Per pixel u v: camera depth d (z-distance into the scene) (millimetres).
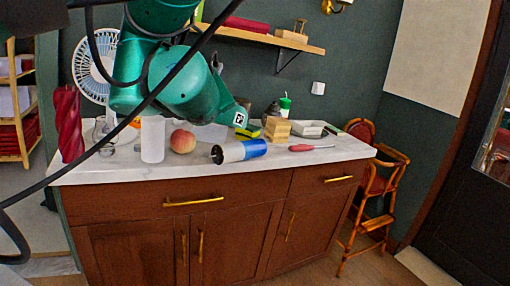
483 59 1160
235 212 883
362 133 1580
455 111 1248
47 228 1202
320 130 1191
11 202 154
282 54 1188
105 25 769
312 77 1344
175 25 317
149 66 347
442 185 1539
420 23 1395
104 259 691
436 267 1511
